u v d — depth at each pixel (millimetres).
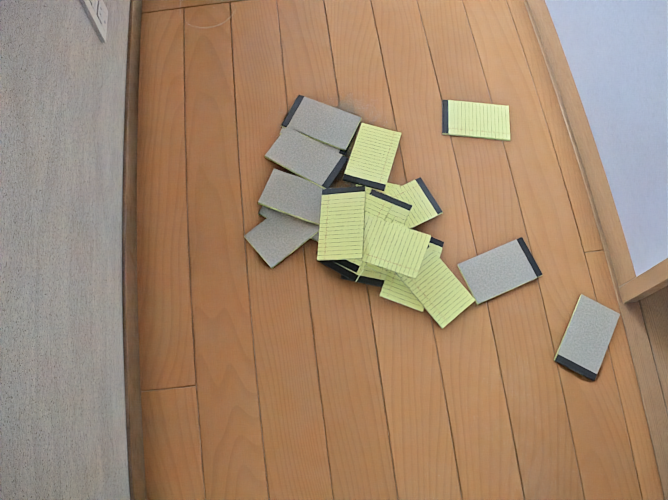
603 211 998
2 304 527
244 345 939
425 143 1068
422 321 957
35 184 628
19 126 598
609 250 993
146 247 991
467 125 1077
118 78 990
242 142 1062
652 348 944
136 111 1069
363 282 972
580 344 941
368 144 1054
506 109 1091
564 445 893
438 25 1164
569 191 1042
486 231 1012
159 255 987
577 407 913
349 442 891
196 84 1104
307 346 940
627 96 868
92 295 771
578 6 974
